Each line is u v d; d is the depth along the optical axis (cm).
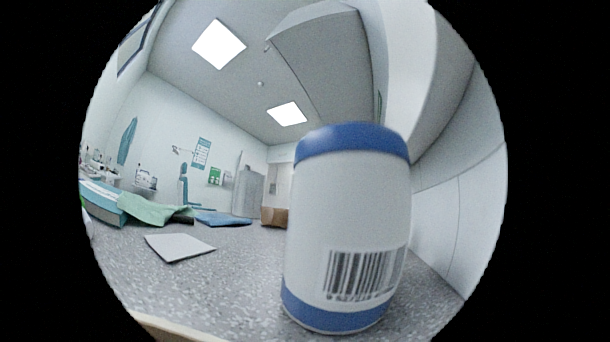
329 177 5.6
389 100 15.1
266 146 387.4
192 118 188.7
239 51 106.7
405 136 11.6
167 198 149.1
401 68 7.3
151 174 124.9
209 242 14.9
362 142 5.2
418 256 10.5
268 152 388.8
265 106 220.4
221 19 58.3
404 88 8.5
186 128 180.3
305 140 7.4
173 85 136.9
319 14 20.2
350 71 37.8
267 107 223.0
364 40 23.4
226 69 134.9
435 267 5.5
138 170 102.7
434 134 8.1
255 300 6.2
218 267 9.4
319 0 44.7
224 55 108.5
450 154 6.3
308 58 35.8
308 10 28.6
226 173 264.9
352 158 5.3
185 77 129.8
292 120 252.2
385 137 5.1
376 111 48.6
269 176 524.4
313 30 24.4
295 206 6.9
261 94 190.2
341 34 23.9
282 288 6.3
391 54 7.9
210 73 136.3
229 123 268.9
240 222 31.0
